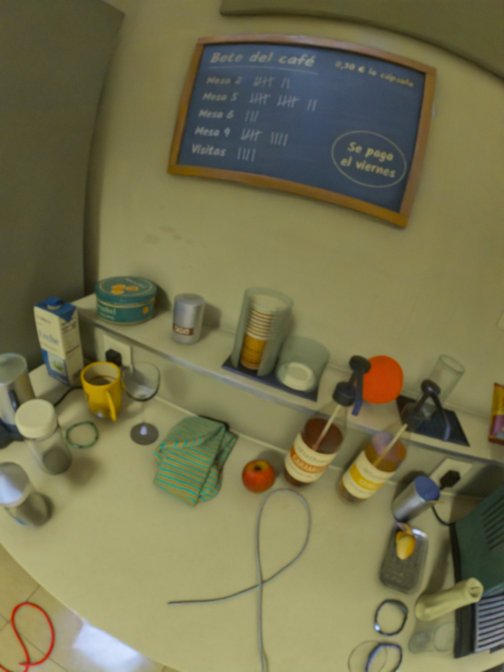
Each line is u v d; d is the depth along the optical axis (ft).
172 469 1.300
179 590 0.779
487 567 0.571
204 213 1.823
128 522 1.033
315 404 1.504
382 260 1.536
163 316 2.122
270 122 1.392
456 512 1.203
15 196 1.248
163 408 1.830
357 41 0.963
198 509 1.203
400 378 1.377
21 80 0.801
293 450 1.371
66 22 0.731
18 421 0.934
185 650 0.506
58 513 0.931
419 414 1.058
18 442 1.188
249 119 1.422
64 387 1.732
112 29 1.080
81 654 1.004
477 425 1.472
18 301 1.571
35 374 1.742
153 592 0.739
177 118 1.525
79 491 1.092
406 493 1.221
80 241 2.006
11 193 1.208
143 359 1.800
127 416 1.676
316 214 1.577
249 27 1.115
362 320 1.729
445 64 0.804
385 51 0.898
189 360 1.664
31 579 1.666
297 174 1.483
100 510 1.040
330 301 1.762
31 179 1.310
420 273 1.469
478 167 1.045
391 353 1.735
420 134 1.083
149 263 2.146
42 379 1.724
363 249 1.556
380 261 1.543
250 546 1.052
